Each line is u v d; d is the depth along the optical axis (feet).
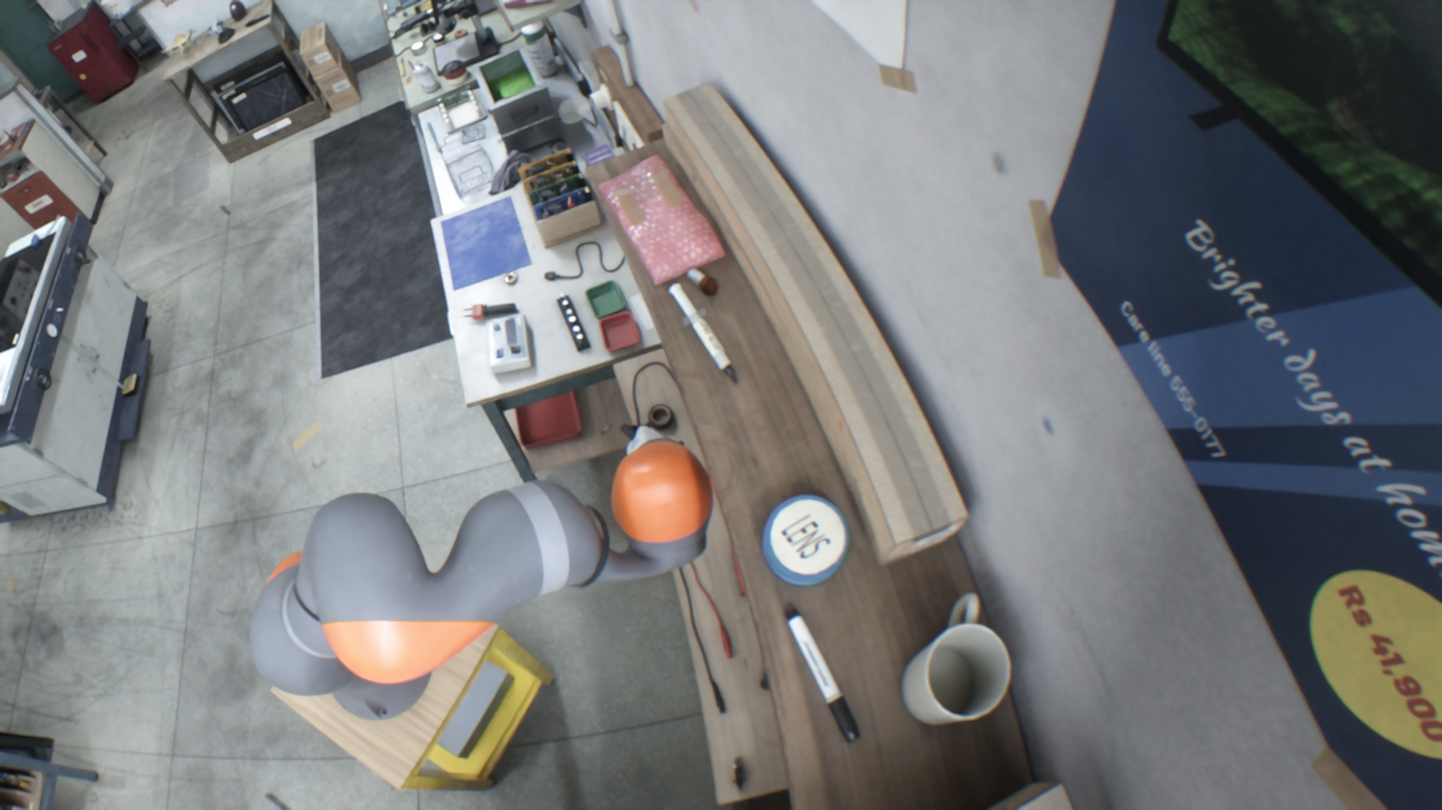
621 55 4.025
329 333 9.831
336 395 9.037
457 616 2.105
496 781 4.949
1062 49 0.600
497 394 4.818
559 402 6.104
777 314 1.976
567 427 5.896
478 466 7.199
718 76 2.537
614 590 5.494
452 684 3.783
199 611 7.978
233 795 6.128
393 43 9.116
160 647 7.912
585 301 4.844
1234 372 0.328
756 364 2.040
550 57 6.796
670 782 4.112
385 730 3.807
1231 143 0.299
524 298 5.203
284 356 10.060
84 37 20.149
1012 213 0.869
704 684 2.698
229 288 11.850
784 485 1.745
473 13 7.523
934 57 1.002
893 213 1.410
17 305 9.713
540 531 2.199
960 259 1.115
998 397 1.027
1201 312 0.389
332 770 5.818
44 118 15.612
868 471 1.391
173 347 11.684
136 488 9.999
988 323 1.036
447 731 4.874
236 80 14.249
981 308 1.058
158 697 7.432
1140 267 0.515
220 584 8.085
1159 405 0.488
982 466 1.126
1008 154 0.838
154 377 11.454
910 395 1.412
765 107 2.137
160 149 17.064
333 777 5.762
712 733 2.514
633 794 4.223
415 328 8.982
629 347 4.393
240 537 8.399
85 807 6.828
